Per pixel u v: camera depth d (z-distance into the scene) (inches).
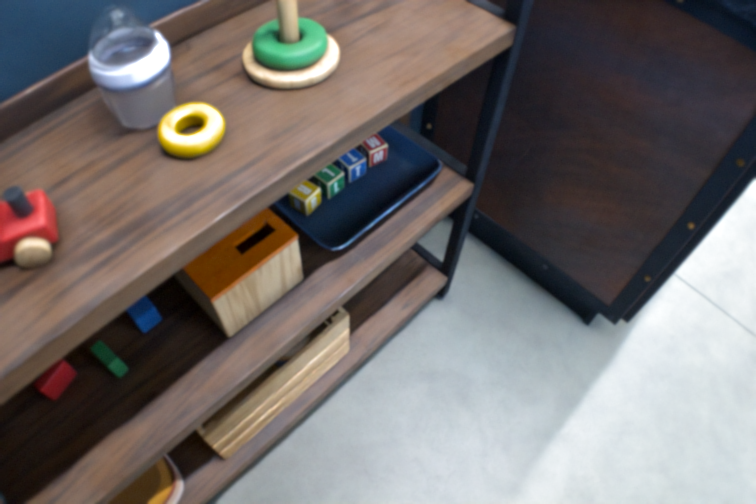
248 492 40.81
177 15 23.63
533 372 47.89
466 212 40.03
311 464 42.43
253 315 30.21
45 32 19.40
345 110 21.96
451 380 47.23
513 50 27.91
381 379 47.06
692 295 53.34
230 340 29.66
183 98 22.18
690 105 29.43
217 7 25.07
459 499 41.17
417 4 27.37
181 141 19.42
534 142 41.09
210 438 33.02
